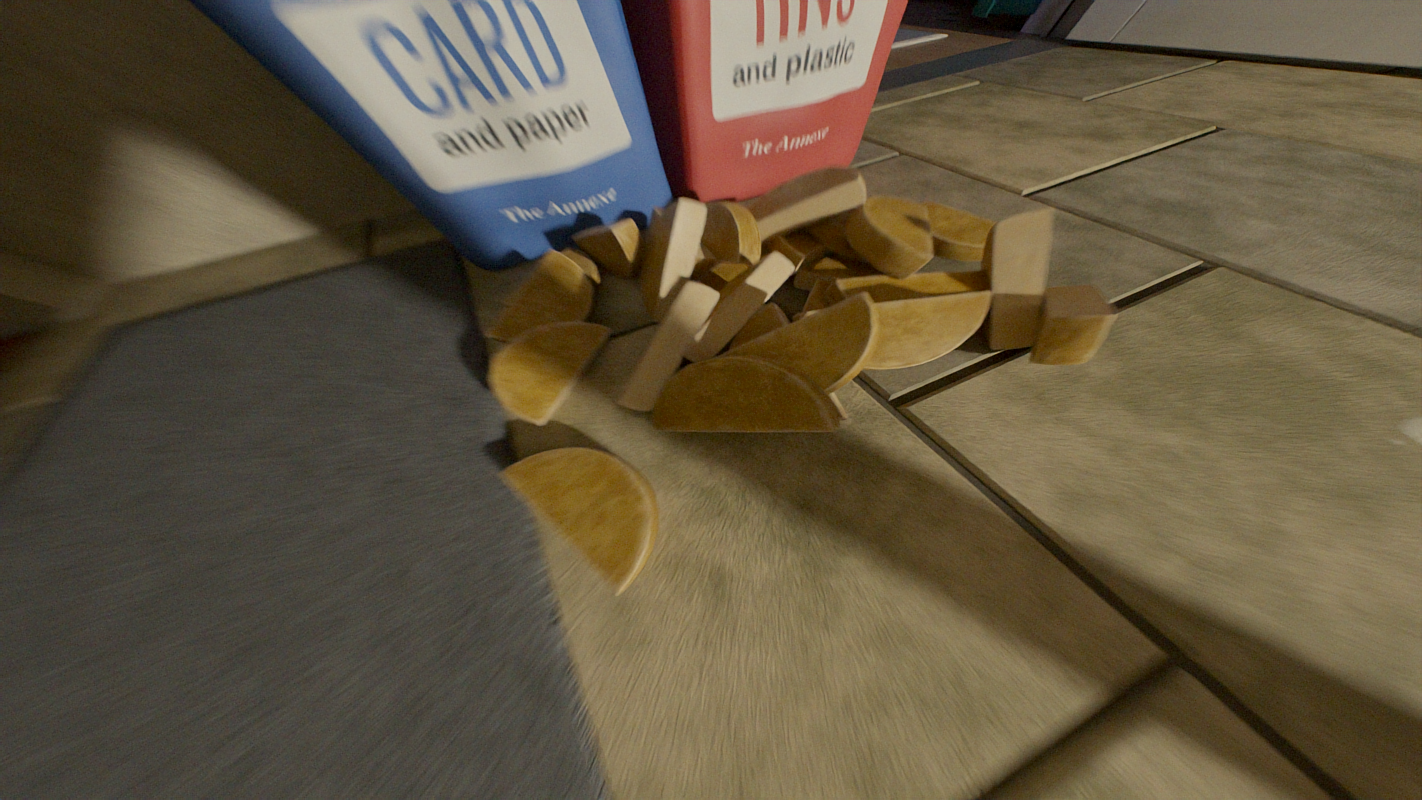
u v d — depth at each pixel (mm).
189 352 335
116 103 324
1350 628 159
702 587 190
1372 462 201
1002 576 182
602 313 335
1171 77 584
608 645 178
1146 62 639
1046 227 205
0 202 350
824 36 298
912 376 263
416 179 276
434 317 337
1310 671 152
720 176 392
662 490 225
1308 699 147
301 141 398
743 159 385
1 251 377
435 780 147
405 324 335
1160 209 364
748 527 207
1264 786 134
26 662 186
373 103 233
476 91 242
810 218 273
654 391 231
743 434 244
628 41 257
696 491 222
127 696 174
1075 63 667
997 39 815
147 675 178
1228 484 200
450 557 201
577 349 267
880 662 165
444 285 369
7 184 341
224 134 369
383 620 185
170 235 427
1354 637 158
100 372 328
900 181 445
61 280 407
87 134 333
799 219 276
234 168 396
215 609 195
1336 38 528
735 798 143
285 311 364
